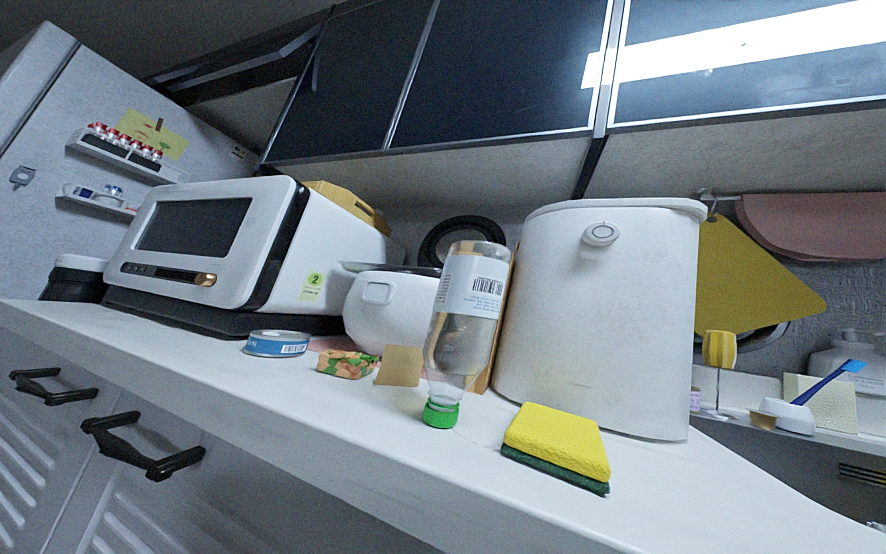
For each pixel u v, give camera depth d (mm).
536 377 300
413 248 913
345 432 188
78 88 823
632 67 468
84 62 825
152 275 515
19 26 1203
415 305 405
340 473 177
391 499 162
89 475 289
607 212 323
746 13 429
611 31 504
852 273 538
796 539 145
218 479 231
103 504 273
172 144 1043
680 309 282
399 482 163
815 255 523
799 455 373
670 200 304
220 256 460
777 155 494
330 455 183
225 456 236
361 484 170
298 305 496
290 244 457
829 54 373
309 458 188
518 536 136
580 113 476
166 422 273
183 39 1144
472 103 570
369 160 695
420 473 161
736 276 567
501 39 597
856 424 420
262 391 239
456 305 222
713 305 565
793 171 529
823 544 144
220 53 1143
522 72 549
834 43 375
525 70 548
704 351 481
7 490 338
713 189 622
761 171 542
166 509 242
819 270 555
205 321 437
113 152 858
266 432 206
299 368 328
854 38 368
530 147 550
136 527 251
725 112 395
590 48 510
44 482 317
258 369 300
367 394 272
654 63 457
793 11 405
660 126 431
